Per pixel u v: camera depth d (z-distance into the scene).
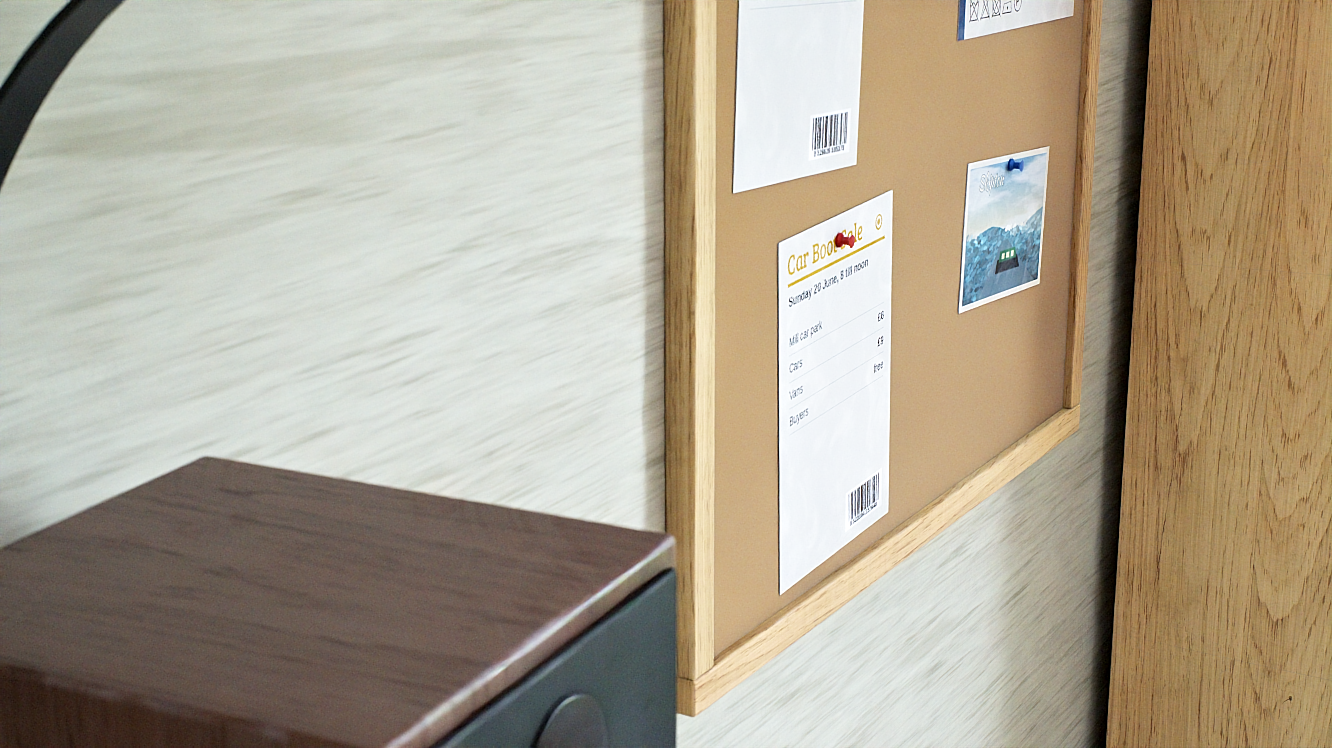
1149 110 1.625
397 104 0.843
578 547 0.629
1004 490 1.530
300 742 0.505
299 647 0.556
